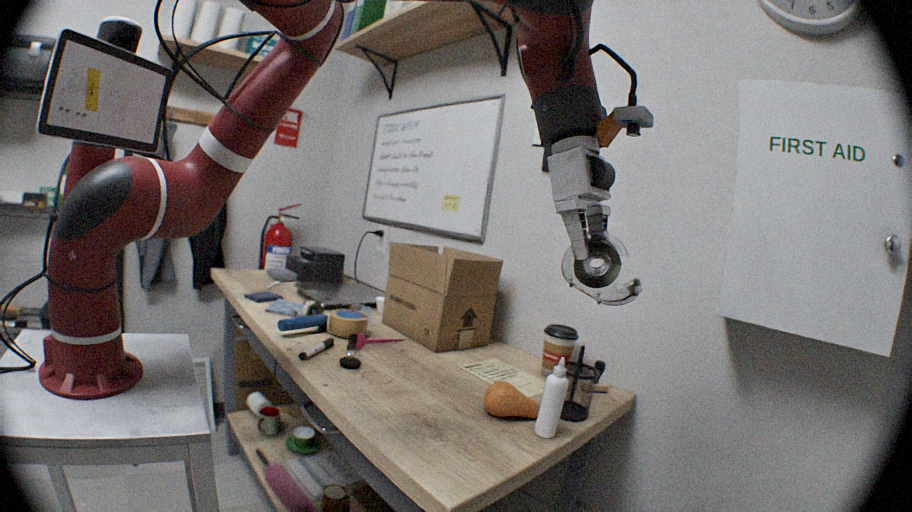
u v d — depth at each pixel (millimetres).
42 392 392
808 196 501
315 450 1411
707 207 768
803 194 508
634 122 382
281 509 1060
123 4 1174
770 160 553
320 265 1586
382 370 829
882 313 389
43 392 393
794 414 584
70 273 417
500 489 496
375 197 1714
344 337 996
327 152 2066
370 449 552
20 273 1077
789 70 605
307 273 1551
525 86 1155
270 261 1804
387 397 706
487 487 477
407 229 1551
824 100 464
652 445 818
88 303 451
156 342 710
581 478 864
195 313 1710
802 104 498
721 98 733
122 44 450
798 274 514
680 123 812
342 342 958
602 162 403
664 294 836
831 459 499
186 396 549
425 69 1525
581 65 407
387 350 958
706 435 725
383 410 653
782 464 581
